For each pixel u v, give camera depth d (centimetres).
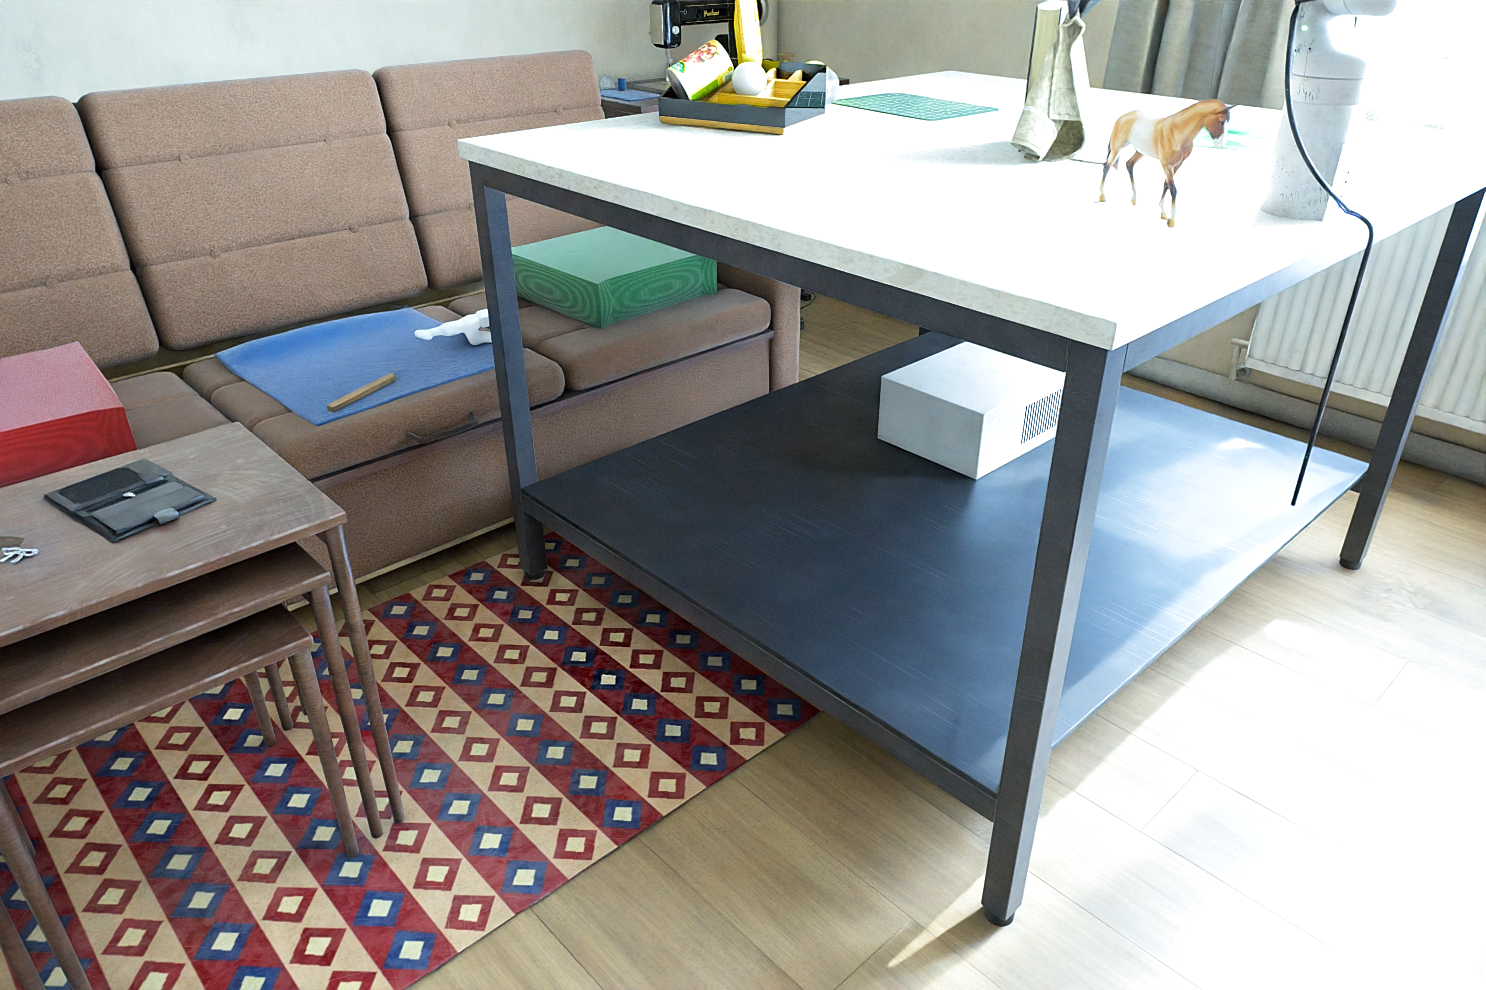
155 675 129.2
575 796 167.1
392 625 206.9
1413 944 144.6
